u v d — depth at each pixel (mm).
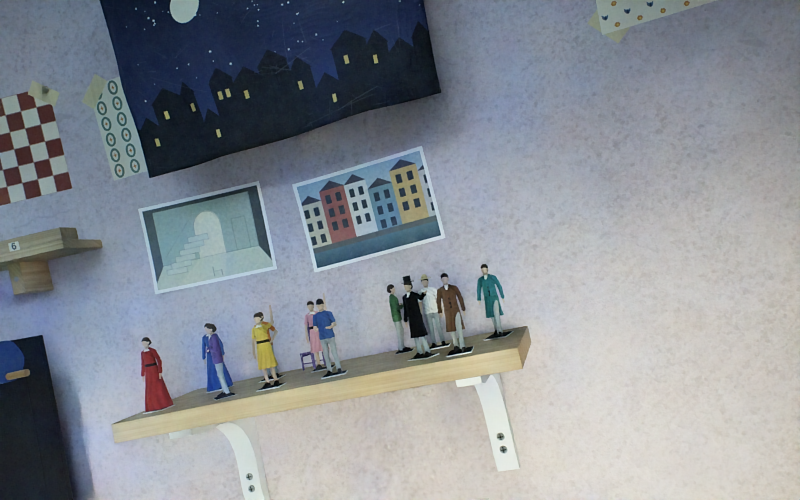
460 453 702
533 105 674
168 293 775
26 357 730
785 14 623
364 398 725
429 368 558
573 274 670
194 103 707
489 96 684
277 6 679
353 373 598
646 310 656
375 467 724
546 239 675
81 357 802
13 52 808
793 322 628
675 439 654
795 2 621
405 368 563
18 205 814
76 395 805
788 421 632
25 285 770
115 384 793
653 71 648
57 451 744
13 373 679
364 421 725
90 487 804
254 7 684
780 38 624
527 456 686
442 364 556
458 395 701
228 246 753
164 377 779
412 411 713
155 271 774
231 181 753
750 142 631
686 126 643
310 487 742
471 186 691
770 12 626
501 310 639
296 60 679
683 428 652
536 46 672
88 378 801
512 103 679
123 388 791
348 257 721
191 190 764
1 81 813
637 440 662
